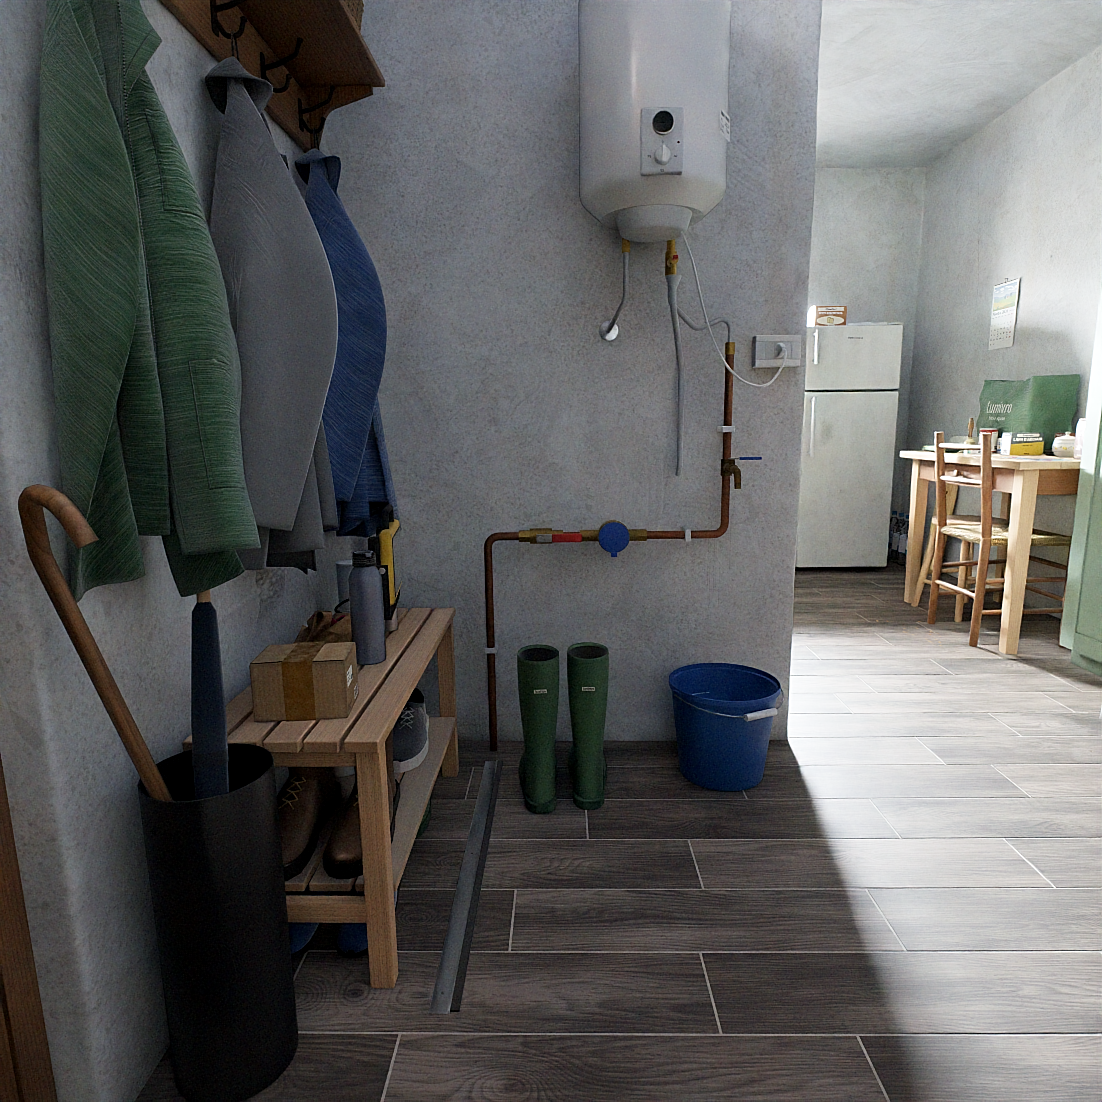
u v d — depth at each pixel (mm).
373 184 1846
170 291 878
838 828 1639
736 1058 1051
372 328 1622
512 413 1943
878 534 4279
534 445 1957
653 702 2082
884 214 4528
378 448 1744
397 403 1945
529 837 1621
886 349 4090
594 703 1704
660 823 1670
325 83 1646
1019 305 3578
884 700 2378
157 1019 1055
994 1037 1079
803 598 3743
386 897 1158
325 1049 1075
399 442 1964
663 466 1960
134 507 915
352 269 1603
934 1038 1079
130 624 1000
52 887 876
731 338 1838
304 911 1172
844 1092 994
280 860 1019
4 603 812
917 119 3751
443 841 1609
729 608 2028
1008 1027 1096
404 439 1962
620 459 1959
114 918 957
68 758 872
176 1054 986
